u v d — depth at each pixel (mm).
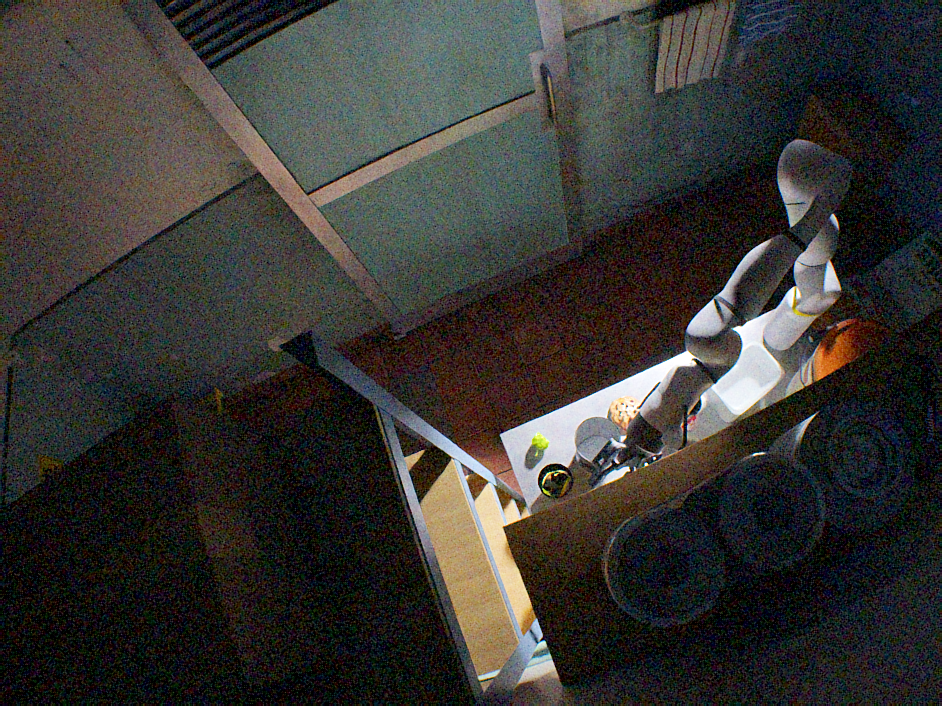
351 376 541
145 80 1061
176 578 366
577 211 2103
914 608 285
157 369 2133
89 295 1596
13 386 1512
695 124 1878
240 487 467
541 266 2401
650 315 2239
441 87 1374
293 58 1144
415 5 1122
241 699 493
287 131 1332
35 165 1105
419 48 1238
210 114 1222
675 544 428
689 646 530
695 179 2228
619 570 433
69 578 393
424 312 2419
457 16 1183
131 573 378
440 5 1141
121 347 1908
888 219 2021
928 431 518
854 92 1781
